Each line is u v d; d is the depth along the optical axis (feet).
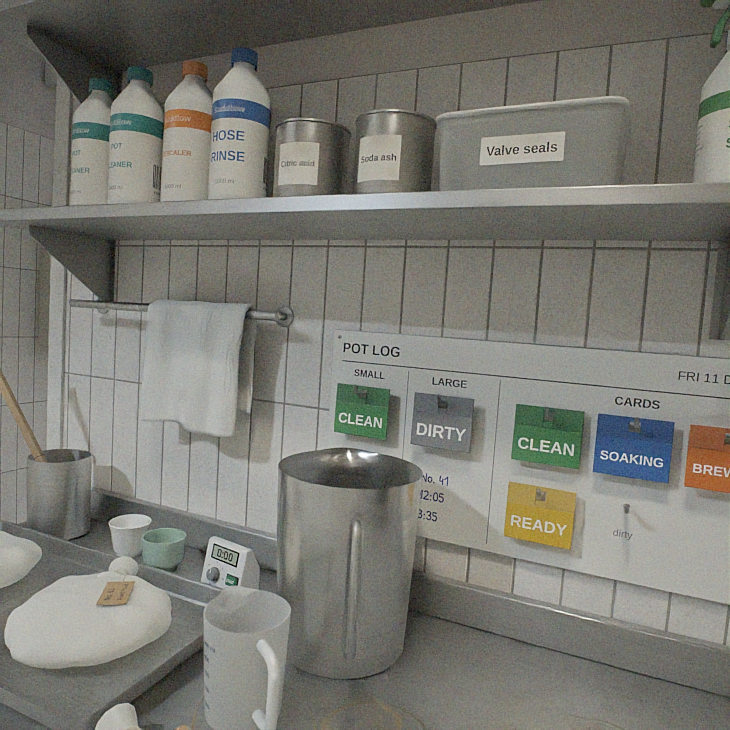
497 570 2.716
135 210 2.626
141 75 2.946
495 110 2.010
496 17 2.607
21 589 2.765
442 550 2.828
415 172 2.295
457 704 2.141
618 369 2.421
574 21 2.468
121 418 3.713
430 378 2.775
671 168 2.339
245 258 3.249
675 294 2.353
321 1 2.642
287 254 3.131
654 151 2.362
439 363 2.752
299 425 3.144
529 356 2.574
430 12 2.677
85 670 2.186
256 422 3.264
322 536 2.189
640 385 2.388
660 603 2.424
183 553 3.095
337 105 2.969
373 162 2.289
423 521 2.821
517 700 2.185
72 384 3.896
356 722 2.010
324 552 2.193
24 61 6.970
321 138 2.434
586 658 2.488
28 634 2.133
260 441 3.258
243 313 2.974
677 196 1.709
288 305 3.144
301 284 3.102
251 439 3.284
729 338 2.270
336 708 2.077
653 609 2.436
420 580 2.798
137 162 2.910
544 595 2.628
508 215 2.060
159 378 3.255
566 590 2.586
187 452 3.489
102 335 3.754
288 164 2.455
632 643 2.403
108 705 1.883
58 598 2.351
